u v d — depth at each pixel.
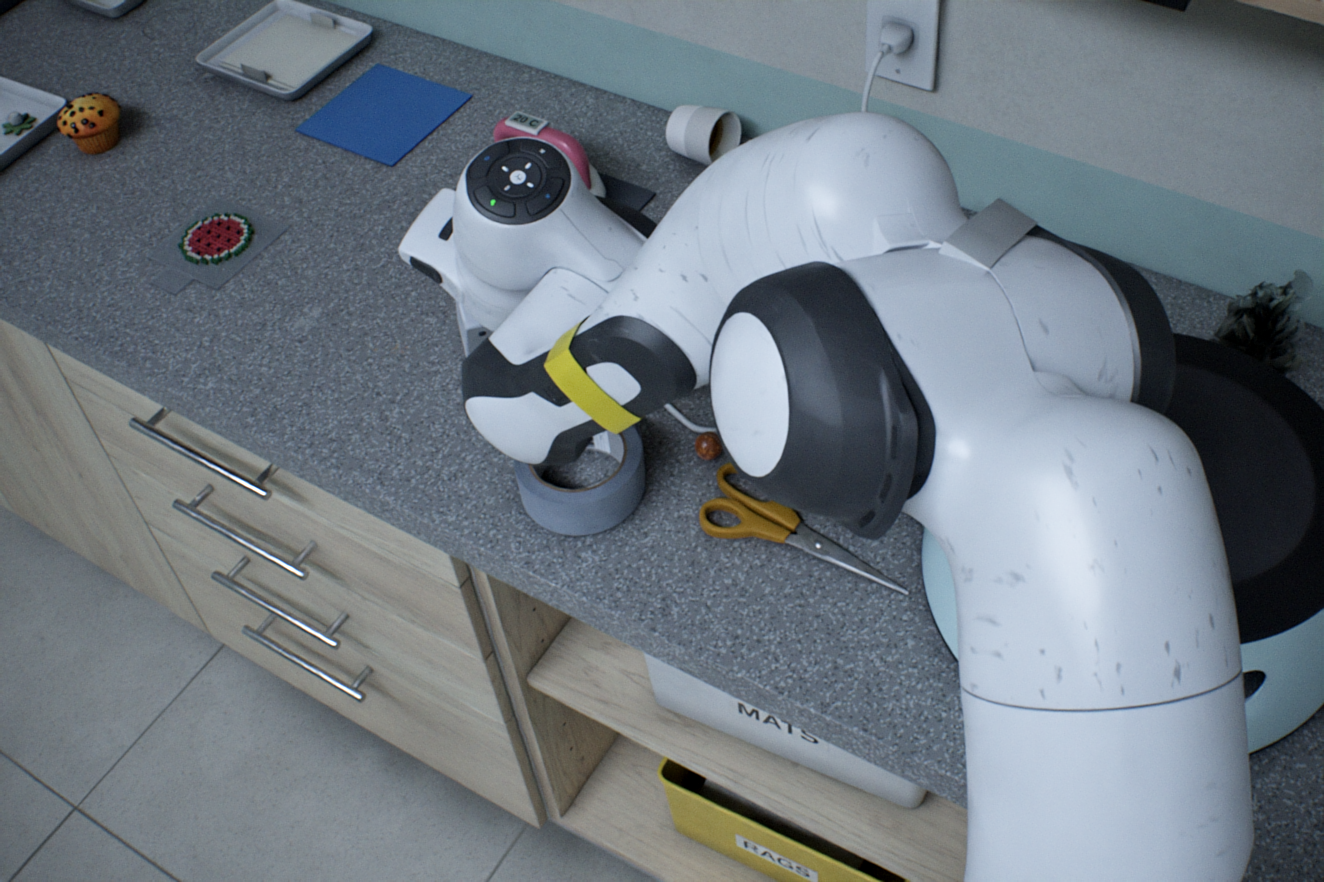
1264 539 0.973
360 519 1.358
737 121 1.501
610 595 1.119
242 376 1.301
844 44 1.399
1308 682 0.976
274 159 1.539
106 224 1.466
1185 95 1.236
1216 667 0.489
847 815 1.377
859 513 0.544
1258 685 1.044
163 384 1.295
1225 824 0.487
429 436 1.243
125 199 1.496
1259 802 0.976
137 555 1.885
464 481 1.206
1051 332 0.567
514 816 1.914
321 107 1.607
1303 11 0.907
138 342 1.336
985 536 0.510
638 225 0.934
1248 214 1.284
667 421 1.250
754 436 0.544
